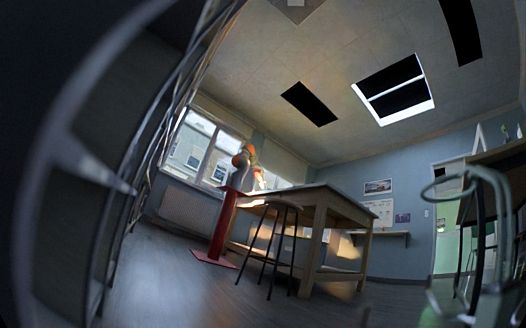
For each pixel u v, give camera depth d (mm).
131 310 338
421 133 2827
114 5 60
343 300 1199
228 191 2088
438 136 2540
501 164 286
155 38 263
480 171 127
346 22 1801
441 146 2432
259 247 3760
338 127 3627
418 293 1282
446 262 2414
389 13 1446
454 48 1246
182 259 1307
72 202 151
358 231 3425
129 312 322
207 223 3255
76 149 76
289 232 4362
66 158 65
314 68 2604
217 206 3490
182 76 489
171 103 457
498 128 1250
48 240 110
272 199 1307
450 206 3925
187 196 3146
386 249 2721
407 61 1995
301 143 4575
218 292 861
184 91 689
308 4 1764
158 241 1566
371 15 1581
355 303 1105
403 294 1347
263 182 2821
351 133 3652
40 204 113
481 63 1046
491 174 101
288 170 4595
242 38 2456
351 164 4352
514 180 279
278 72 2880
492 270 565
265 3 1893
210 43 544
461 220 932
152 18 227
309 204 1557
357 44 2005
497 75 900
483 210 331
